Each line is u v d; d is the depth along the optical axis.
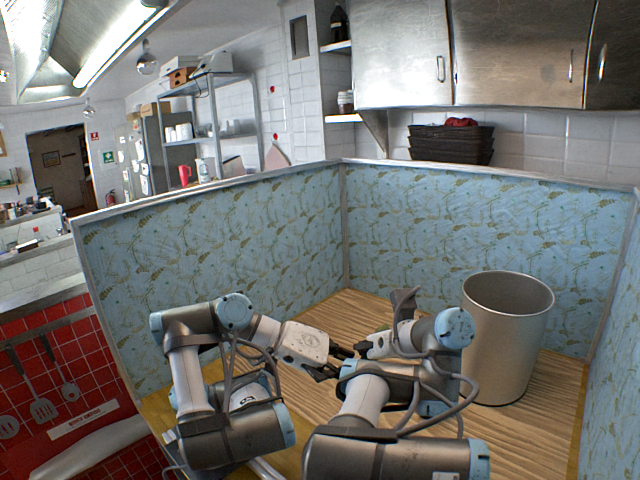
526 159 1.387
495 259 1.058
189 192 0.938
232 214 1.077
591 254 0.816
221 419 0.452
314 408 0.896
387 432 0.287
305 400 0.928
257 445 0.445
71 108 4.784
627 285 0.638
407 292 0.632
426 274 1.273
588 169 1.189
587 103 0.905
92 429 1.063
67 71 2.026
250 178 1.082
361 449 0.274
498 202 0.999
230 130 2.926
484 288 0.953
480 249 1.089
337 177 1.409
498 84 1.111
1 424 0.807
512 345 0.734
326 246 1.441
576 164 1.223
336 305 1.432
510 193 0.962
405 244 1.304
